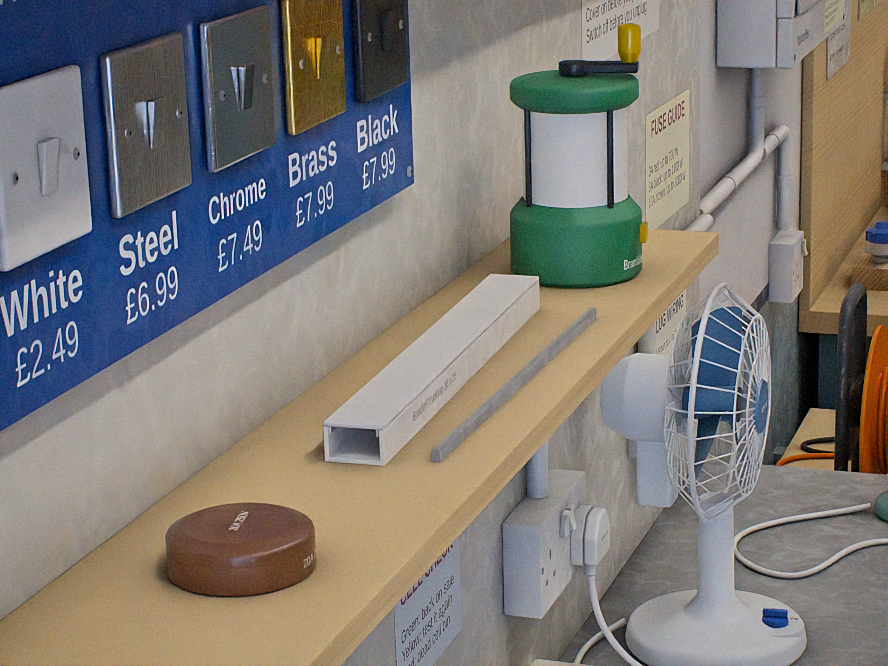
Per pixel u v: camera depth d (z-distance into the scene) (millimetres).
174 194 1198
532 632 1985
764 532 2384
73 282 1096
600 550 1961
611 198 1656
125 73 1118
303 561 1113
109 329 1136
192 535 1110
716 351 2026
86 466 1154
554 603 2049
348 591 1101
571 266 1659
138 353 1203
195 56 1212
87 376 1117
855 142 3659
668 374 1972
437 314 1606
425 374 1374
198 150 1223
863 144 3747
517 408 1383
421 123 1615
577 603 2129
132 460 1204
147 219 1169
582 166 1648
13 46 1026
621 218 1663
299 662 1019
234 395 1328
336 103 1393
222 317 1304
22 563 1096
